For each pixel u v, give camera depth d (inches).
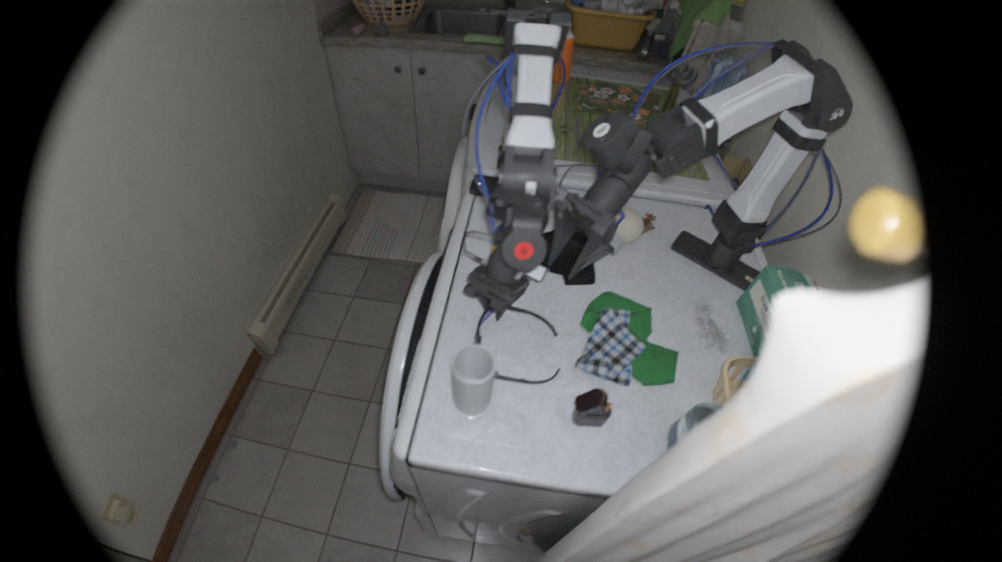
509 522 32.57
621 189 22.42
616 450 22.52
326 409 62.16
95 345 35.84
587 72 68.35
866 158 26.78
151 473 44.45
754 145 44.41
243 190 56.98
